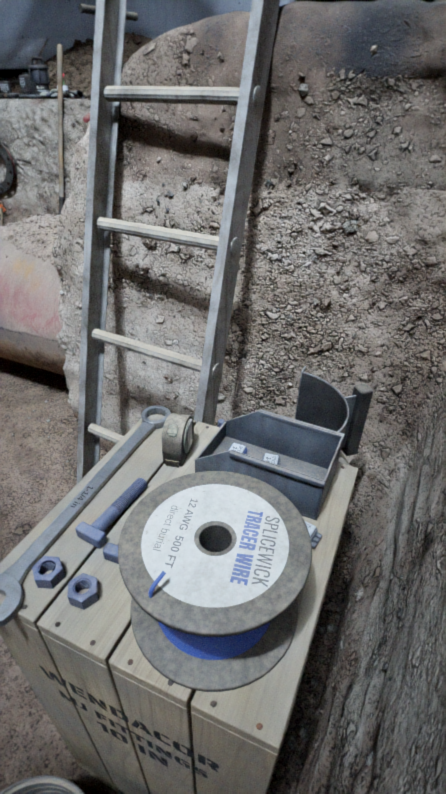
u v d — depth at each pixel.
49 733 0.958
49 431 1.825
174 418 0.669
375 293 1.124
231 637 0.418
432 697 0.509
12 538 1.386
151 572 0.398
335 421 1.029
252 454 0.700
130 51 3.838
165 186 1.146
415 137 0.911
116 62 1.056
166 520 0.447
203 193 1.113
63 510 0.589
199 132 1.061
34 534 0.568
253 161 0.967
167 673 0.429
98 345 1.323
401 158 0.933
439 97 0.868
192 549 0.419
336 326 1.203
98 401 1.386
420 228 0.993
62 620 0.476
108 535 0.571
